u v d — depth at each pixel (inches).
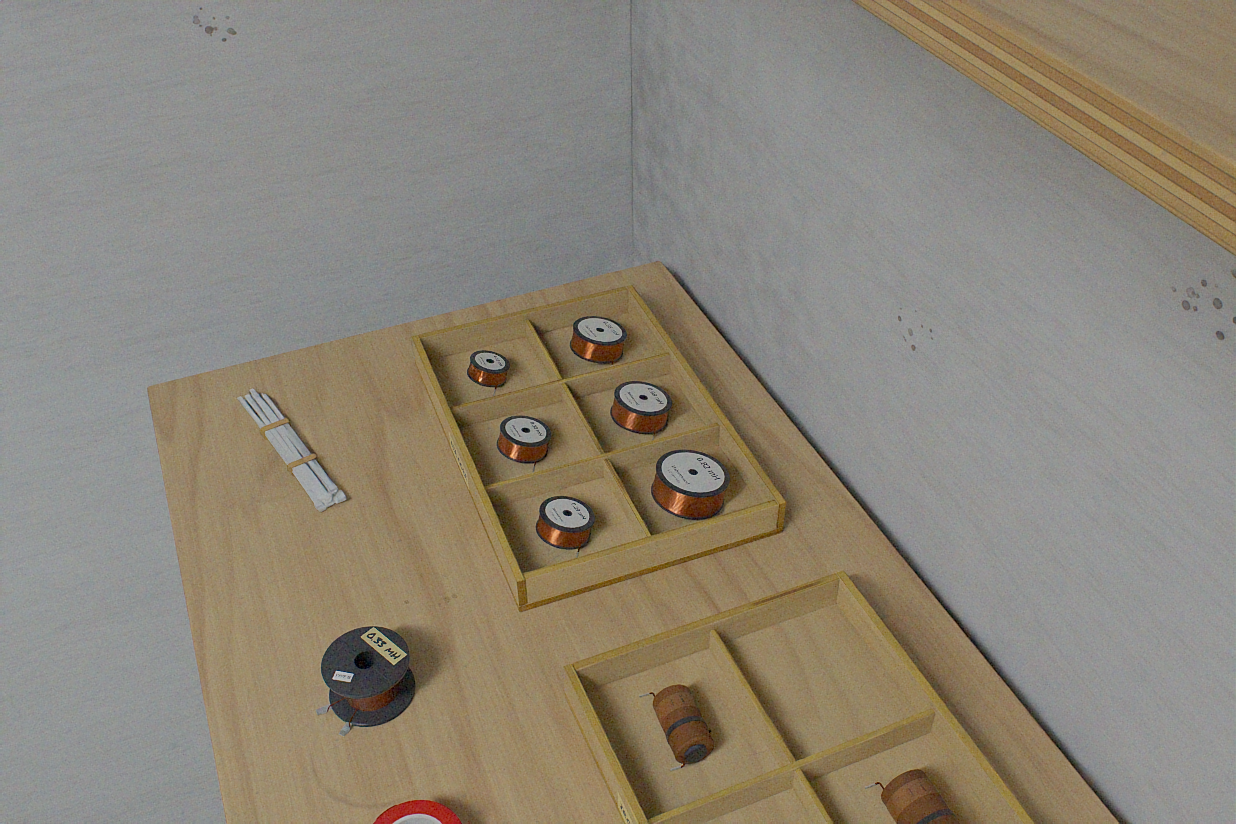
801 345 35.27
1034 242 24.16
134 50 35.13
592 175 44.00
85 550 45.15
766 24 32.15
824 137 30.86
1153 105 10.20
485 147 41.59
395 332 39.60
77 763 51.70
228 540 32.44
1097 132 10.71
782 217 34.25
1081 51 11.05
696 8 35.90
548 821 25.87
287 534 32.58
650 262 45.42
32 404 40.67
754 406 36.42
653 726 27.41
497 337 38.46
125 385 41.64
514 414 35.94
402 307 44.21
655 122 41.29
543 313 38.56
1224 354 20.28
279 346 43.14
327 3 36.51
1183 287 20.75
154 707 51.49
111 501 44.29
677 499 31.82
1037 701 28.47
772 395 38.15
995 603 29.07
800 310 34.73
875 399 31.98
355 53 37.79
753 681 28.33
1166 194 10.14
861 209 30.09
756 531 31.86
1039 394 25.31
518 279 45.50
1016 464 26.75
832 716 27.54
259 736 27.63
